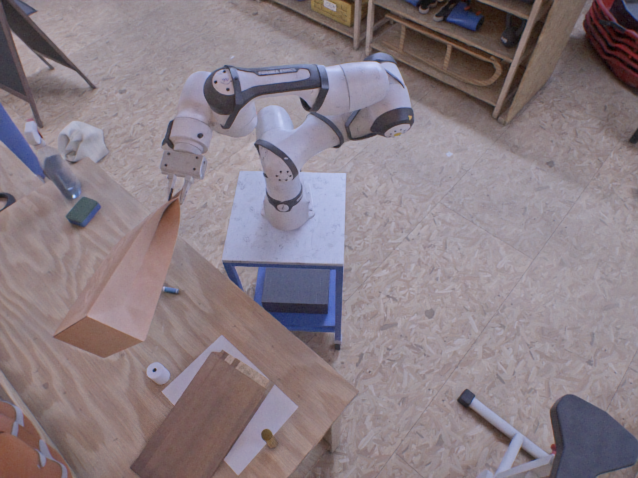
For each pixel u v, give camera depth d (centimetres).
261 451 107.1
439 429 185.4
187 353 121.0
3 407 82.9
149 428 110.4
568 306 214.9
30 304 130.0
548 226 241.2
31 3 381.3
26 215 148.4
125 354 121.1
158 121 293.8
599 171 262.3
